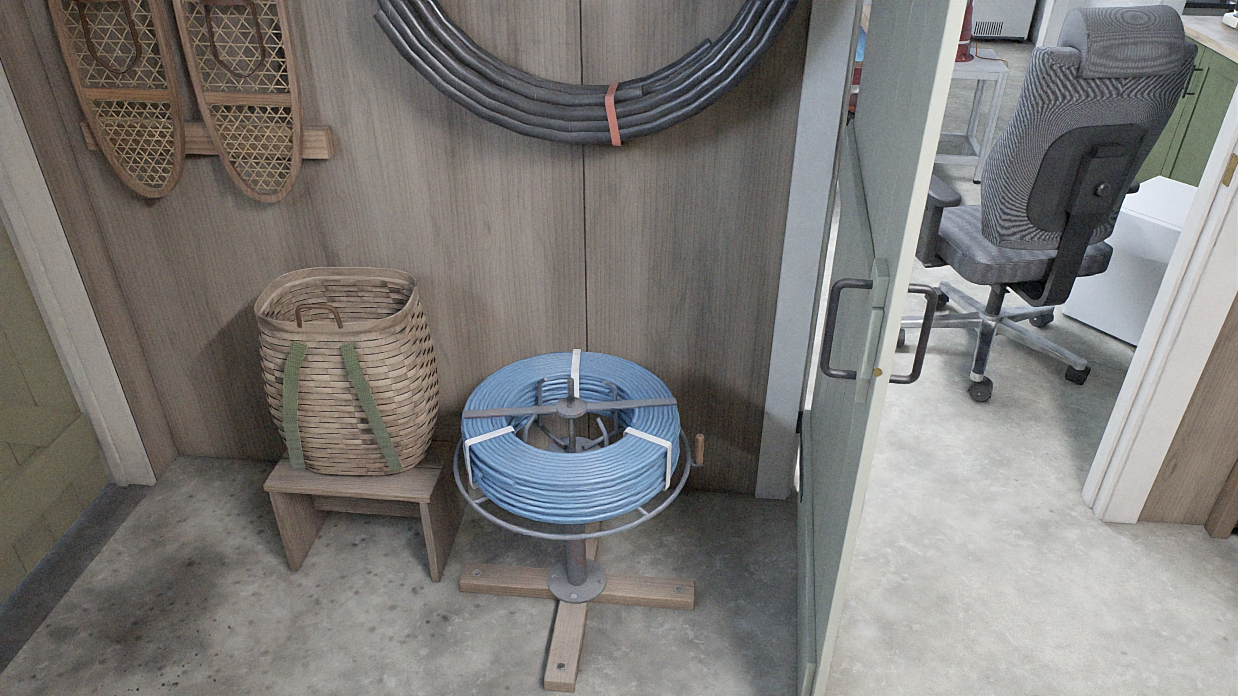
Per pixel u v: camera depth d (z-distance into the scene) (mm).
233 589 2250
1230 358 2172
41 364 2279
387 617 2177
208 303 2379
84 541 2383
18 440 2188
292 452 2069
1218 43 3478
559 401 1945
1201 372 2188
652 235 2143
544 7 1878
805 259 2125
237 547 2374
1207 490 2396
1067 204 2611
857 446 1396
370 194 2156
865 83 1772
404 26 1767
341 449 2083
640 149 2028
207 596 2230
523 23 1900
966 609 2208
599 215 2128
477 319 2323
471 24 1912
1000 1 6880
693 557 2352
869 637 2134
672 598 2185
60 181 2135
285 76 2015
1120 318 3236
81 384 2375
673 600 2185
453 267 2245
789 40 1866
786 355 2277
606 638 2128
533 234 2172
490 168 2089
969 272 2813
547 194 2111
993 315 3120
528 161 2070
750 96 1938
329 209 2189
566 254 2194
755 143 1994
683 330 2281
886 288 1239
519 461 1787
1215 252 2016
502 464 1780
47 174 2091
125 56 2026
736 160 2020
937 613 2197
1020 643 2121
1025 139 2516
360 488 2134
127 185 2207
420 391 2055
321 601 2219
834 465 1685
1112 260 3192
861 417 1382
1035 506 2525
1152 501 2434
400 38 1781
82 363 2350
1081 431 2820
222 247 2279
